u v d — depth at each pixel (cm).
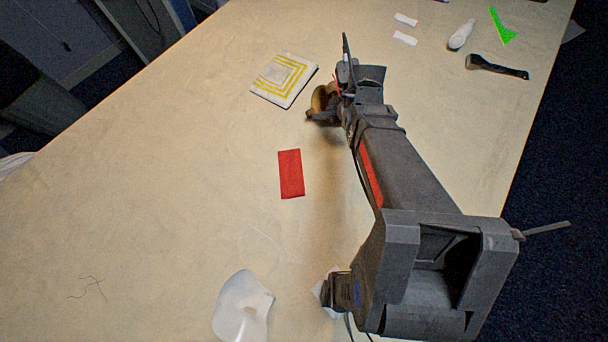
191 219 58.0
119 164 63.7
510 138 67.9
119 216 58.3
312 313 50.5
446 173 63.5
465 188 61.9
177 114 70.2
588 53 196.1
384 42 82.8
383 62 79.1
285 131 68.2
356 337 48.9
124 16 143.2
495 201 60.6
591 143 162.6
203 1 202.7
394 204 16.1
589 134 165.4
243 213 58.7
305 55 80.0
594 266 131.8
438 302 15.5
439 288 16.1
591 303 124.7
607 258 133.5
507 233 13.2
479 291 14.1
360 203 60.0
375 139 23.7
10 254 54.6
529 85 75.7
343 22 86.7
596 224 140.9
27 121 137.8
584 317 122.2
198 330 49.1
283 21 86.6
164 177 62.3
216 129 68.2
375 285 14.4
